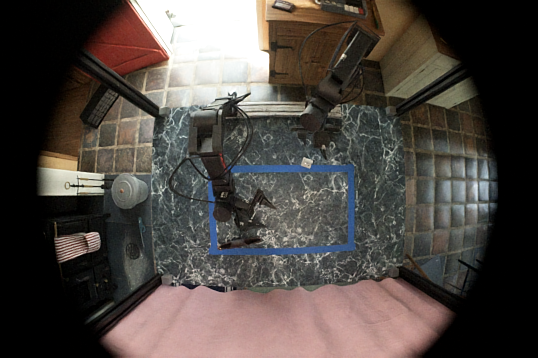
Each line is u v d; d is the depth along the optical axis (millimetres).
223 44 1807
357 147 920
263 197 761
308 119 582
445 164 1767
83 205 1745
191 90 1790
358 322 573
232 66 1796
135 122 1779
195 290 849
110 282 1584
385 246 904
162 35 1558
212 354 465
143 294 707
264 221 908
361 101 1786
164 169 916
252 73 1793
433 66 1149
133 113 1782
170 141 920
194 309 692
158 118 924
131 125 1778
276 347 504
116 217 1742
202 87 1791
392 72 1594
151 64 1784
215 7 1820
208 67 1796
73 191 1335
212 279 899
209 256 903
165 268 900
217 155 557
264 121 923
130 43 1388
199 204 911
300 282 899
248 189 913
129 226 1740
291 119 923
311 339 525
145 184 1726
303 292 843
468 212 1750
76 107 1788
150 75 1795
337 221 908
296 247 905
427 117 1784
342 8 922
